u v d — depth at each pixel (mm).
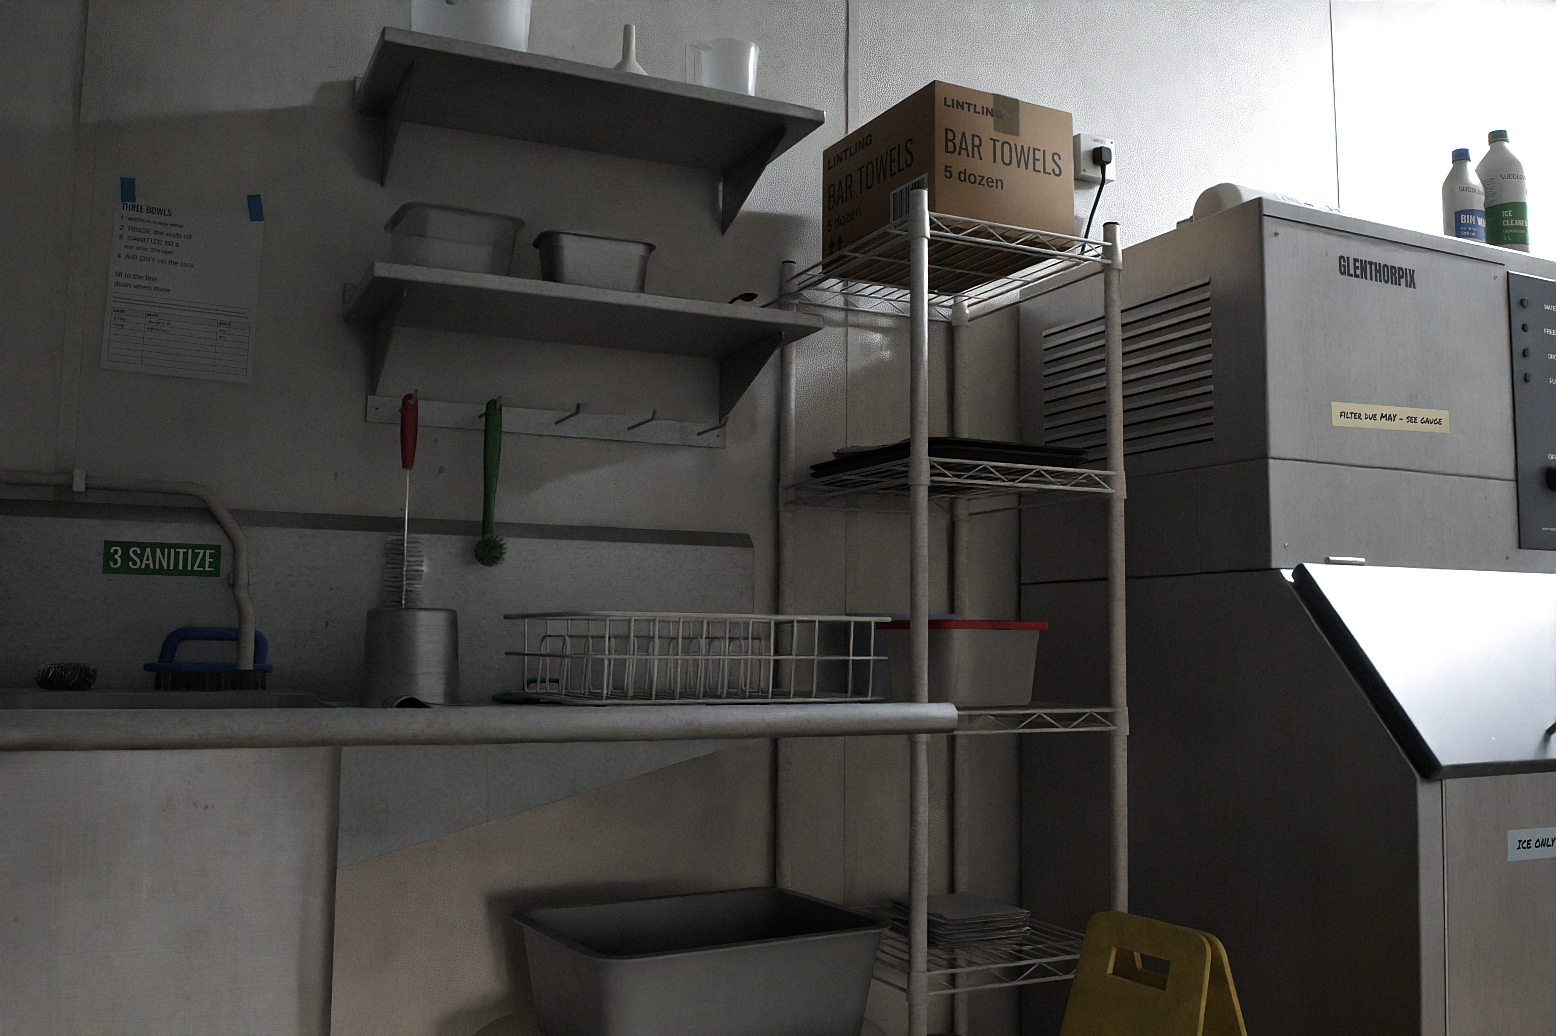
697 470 2220
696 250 2250
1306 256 1991
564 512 2118
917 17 2479
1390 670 1757
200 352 1901
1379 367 2040
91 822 1284
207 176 1927
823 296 2347
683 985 1577
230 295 1925
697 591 2163
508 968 2024
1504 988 1712
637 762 1742
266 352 1944
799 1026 1666
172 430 1882
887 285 2281
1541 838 1763
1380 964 1704
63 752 1278
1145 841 2119
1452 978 1672
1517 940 1729
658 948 1871
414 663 1679
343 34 2026
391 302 1879
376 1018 1937
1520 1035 1720
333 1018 1911
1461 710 1748
